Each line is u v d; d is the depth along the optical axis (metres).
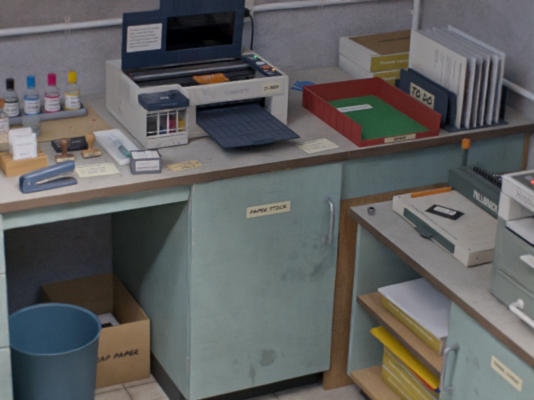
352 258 3.601
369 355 3.678
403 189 3.586
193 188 3.253
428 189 3.628
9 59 3.594
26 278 3.889
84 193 3.107
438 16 4.085
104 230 3.947
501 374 2.911
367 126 3.565
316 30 4.010
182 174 3.220
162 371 3.691
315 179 3.413
